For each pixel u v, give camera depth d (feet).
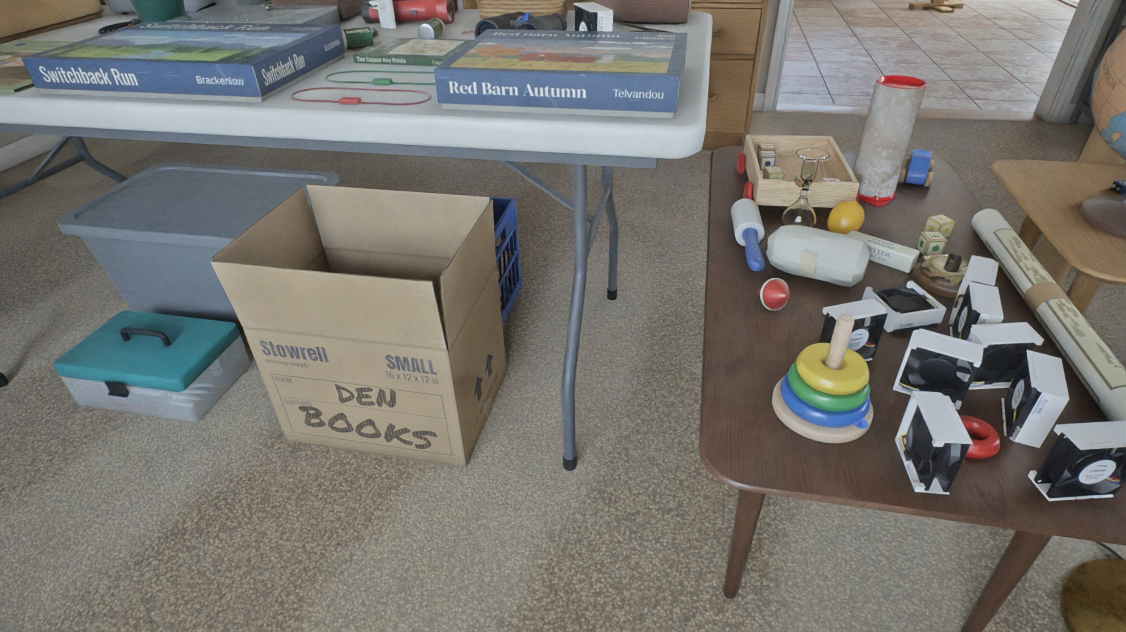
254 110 3.060
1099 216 3.781
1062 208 3.978
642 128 2.724
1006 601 3.493
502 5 4.276
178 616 3.549
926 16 15.518
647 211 7.427
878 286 3.561
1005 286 3.528
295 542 3.917
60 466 4.471
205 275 5.258
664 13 4.271
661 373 5.103
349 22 4.668
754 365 3.042
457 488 4.222
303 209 4.555
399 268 4.782
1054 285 3.249
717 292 3.555
